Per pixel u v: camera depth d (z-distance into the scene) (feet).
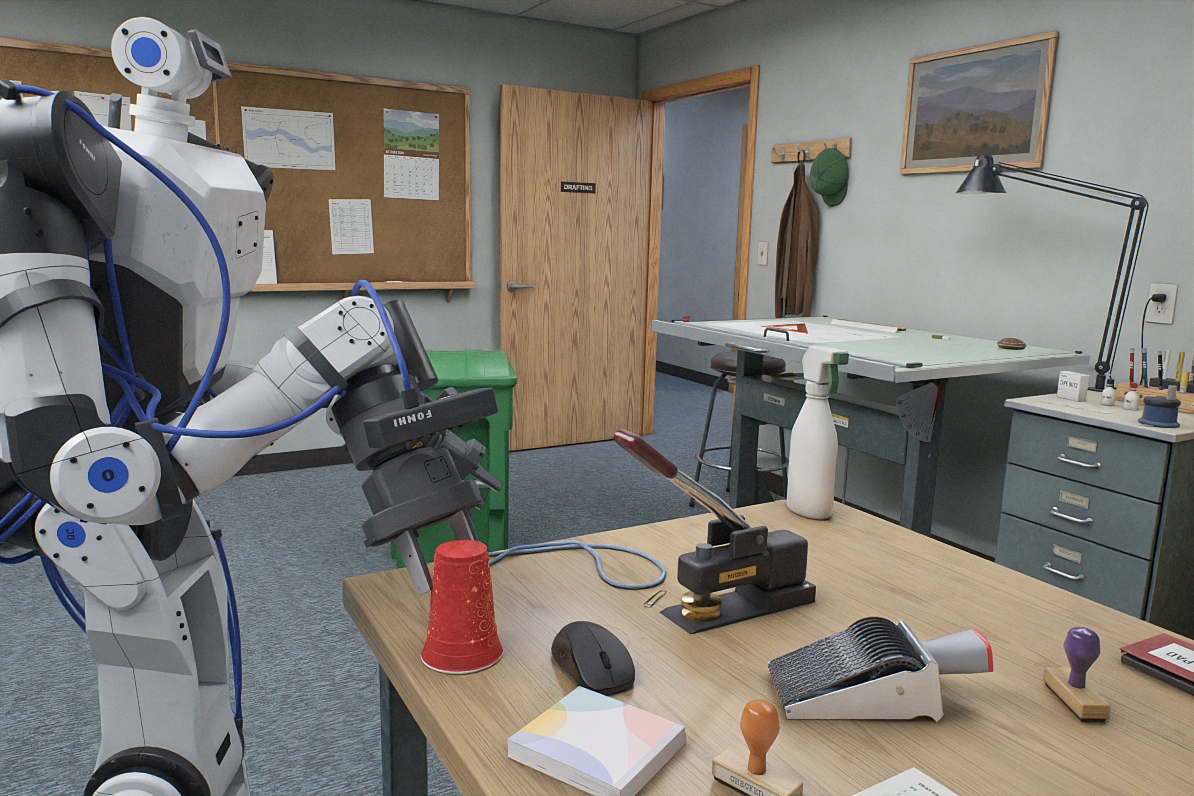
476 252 16.000
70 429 2.255
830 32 12.533
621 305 17.130
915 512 9.077
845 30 12.284
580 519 12.860
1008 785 2.177
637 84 17.019
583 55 16.356
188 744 3.340
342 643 8.919
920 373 7.986
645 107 16.591
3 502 3.110
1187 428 7.250
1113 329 8.767
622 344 17.308
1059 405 8.104
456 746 2.292
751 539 3.030
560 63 16.153
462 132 15.404
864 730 2.402
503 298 15.833
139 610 3.134
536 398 16.553
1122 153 9.113
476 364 10.364
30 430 2.203
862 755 2.287
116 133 2.709
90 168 2.402
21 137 2.237
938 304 11.271
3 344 2.225
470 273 15.933
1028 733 2.407
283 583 10.348
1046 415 7.984
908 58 11.383
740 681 2.645
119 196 2.676
